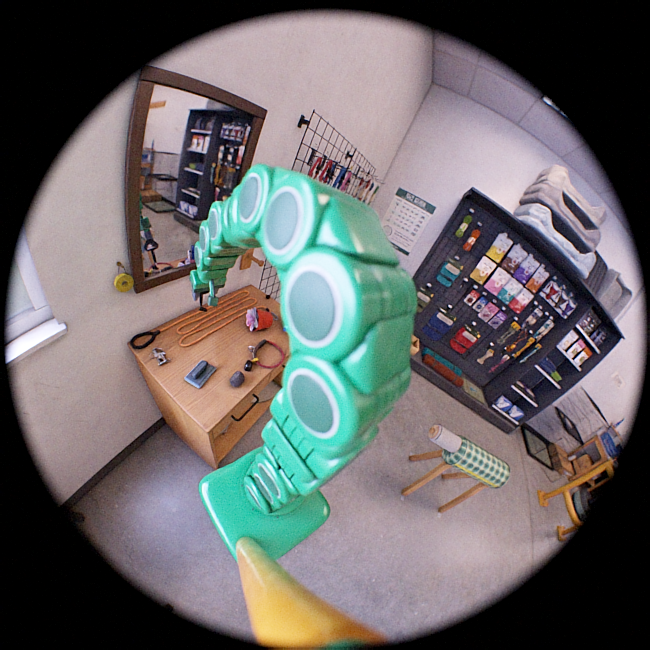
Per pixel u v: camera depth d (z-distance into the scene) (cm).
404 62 79.3
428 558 94.6
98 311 45.7
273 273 136.5
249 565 14.8
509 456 196.9
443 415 213.2
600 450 162.1
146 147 32.3
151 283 58.5
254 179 18.4
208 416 57.8
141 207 42.0
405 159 188.3
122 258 45.9
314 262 14.1
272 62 38.4
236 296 105.7
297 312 15.8
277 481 26.9
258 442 127.5
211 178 56.1
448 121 147.1
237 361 77.4
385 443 162.2
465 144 152.7
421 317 264.7
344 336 13.3
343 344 13.5
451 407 228.8
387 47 59.9
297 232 15.0
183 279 73.5
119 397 67.1
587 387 180.8
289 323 17.4
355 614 60.2
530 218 122.7
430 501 131.4
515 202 156.9
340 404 14.4
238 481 46.0
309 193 13.6
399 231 230.7
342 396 14.2
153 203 44.6
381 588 75.3
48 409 34.9
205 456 90.5
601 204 99.9
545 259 162.8
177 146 39.2
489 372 251.0
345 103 79.0
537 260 168.2
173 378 61.1
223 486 43.6
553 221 123.0
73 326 38.9
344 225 13.8
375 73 73.6
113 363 58.7
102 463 65.7
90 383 50.9
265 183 17.5
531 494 157.0
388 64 72.9
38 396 30.7
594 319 137.9
